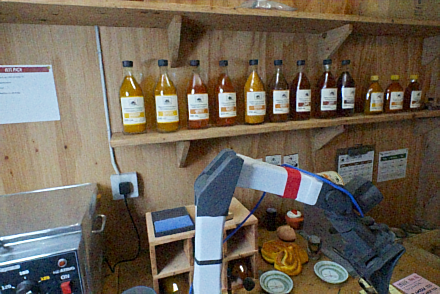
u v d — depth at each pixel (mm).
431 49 1219
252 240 767
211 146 997
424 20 978
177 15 722
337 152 1183
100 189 894
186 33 892
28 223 577
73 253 542
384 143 1289
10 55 746
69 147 839
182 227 684
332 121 925
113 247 945
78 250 546
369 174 1270
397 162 1341
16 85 762
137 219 955
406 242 1028
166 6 682
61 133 824
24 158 804
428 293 714
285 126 866
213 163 528
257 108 867
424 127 1285
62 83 800
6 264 505
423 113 1067
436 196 1659
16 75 758
